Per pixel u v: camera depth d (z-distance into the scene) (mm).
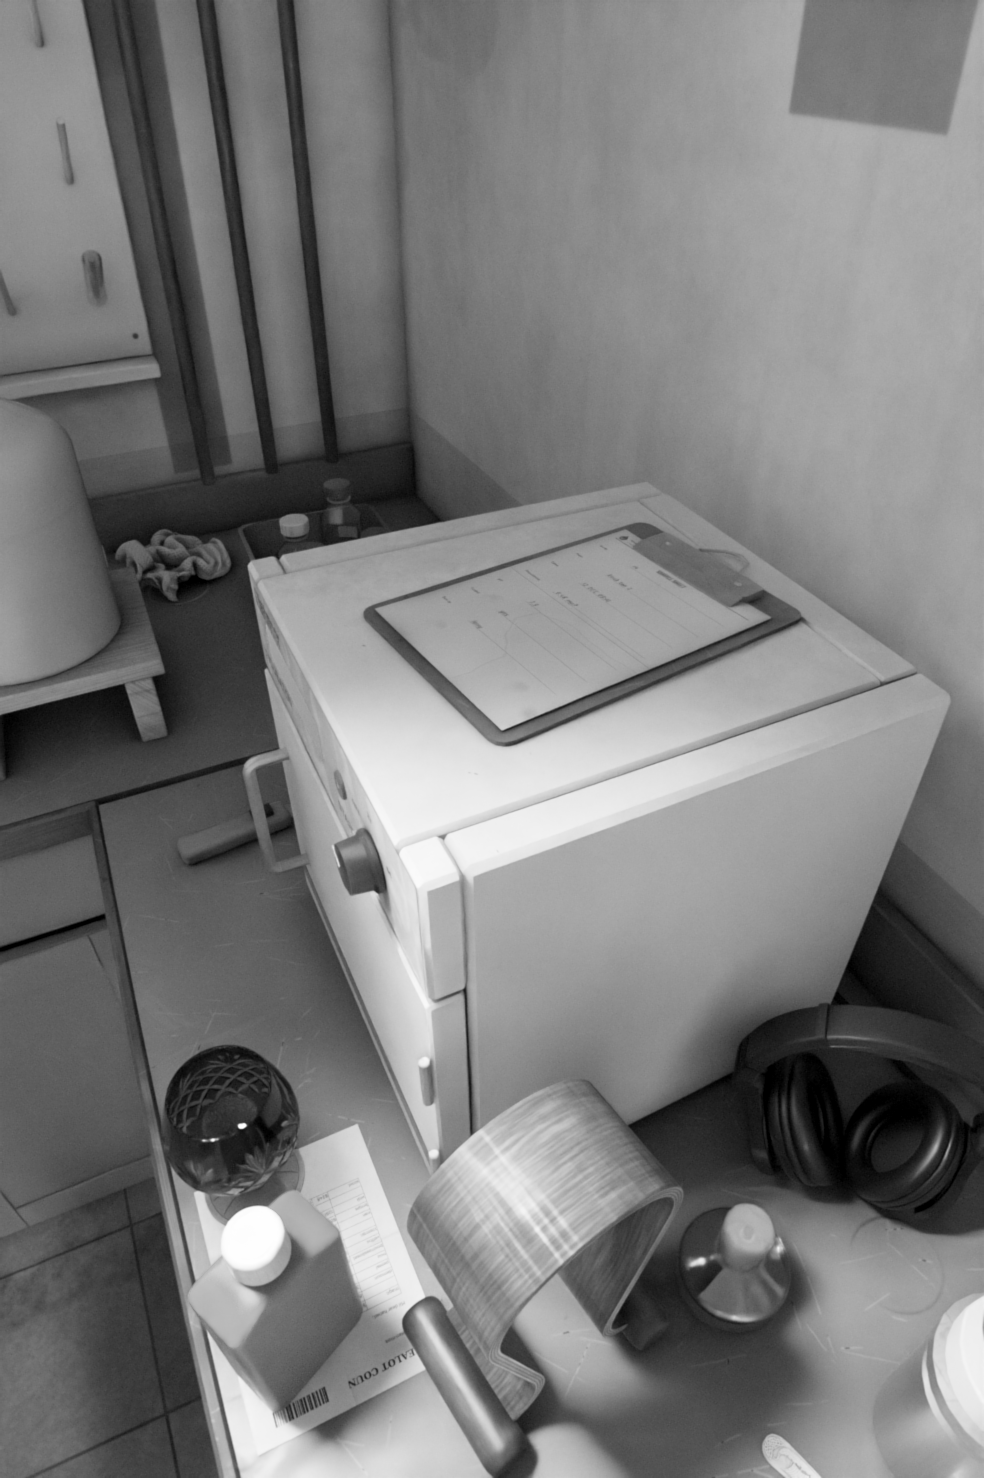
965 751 639
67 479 893
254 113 1156
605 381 936
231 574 1343
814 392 676
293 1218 489
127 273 1184
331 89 1180
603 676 525
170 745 1029
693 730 495
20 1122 1202
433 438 1435
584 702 507
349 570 628
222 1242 449
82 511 926
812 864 563
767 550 778
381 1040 665
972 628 605
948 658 630
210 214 1202
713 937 557
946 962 701
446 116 1091
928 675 651
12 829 918
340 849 469
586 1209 406
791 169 632
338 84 1181
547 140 905
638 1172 430
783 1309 582
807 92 598
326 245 1294
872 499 654
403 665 538
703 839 486
